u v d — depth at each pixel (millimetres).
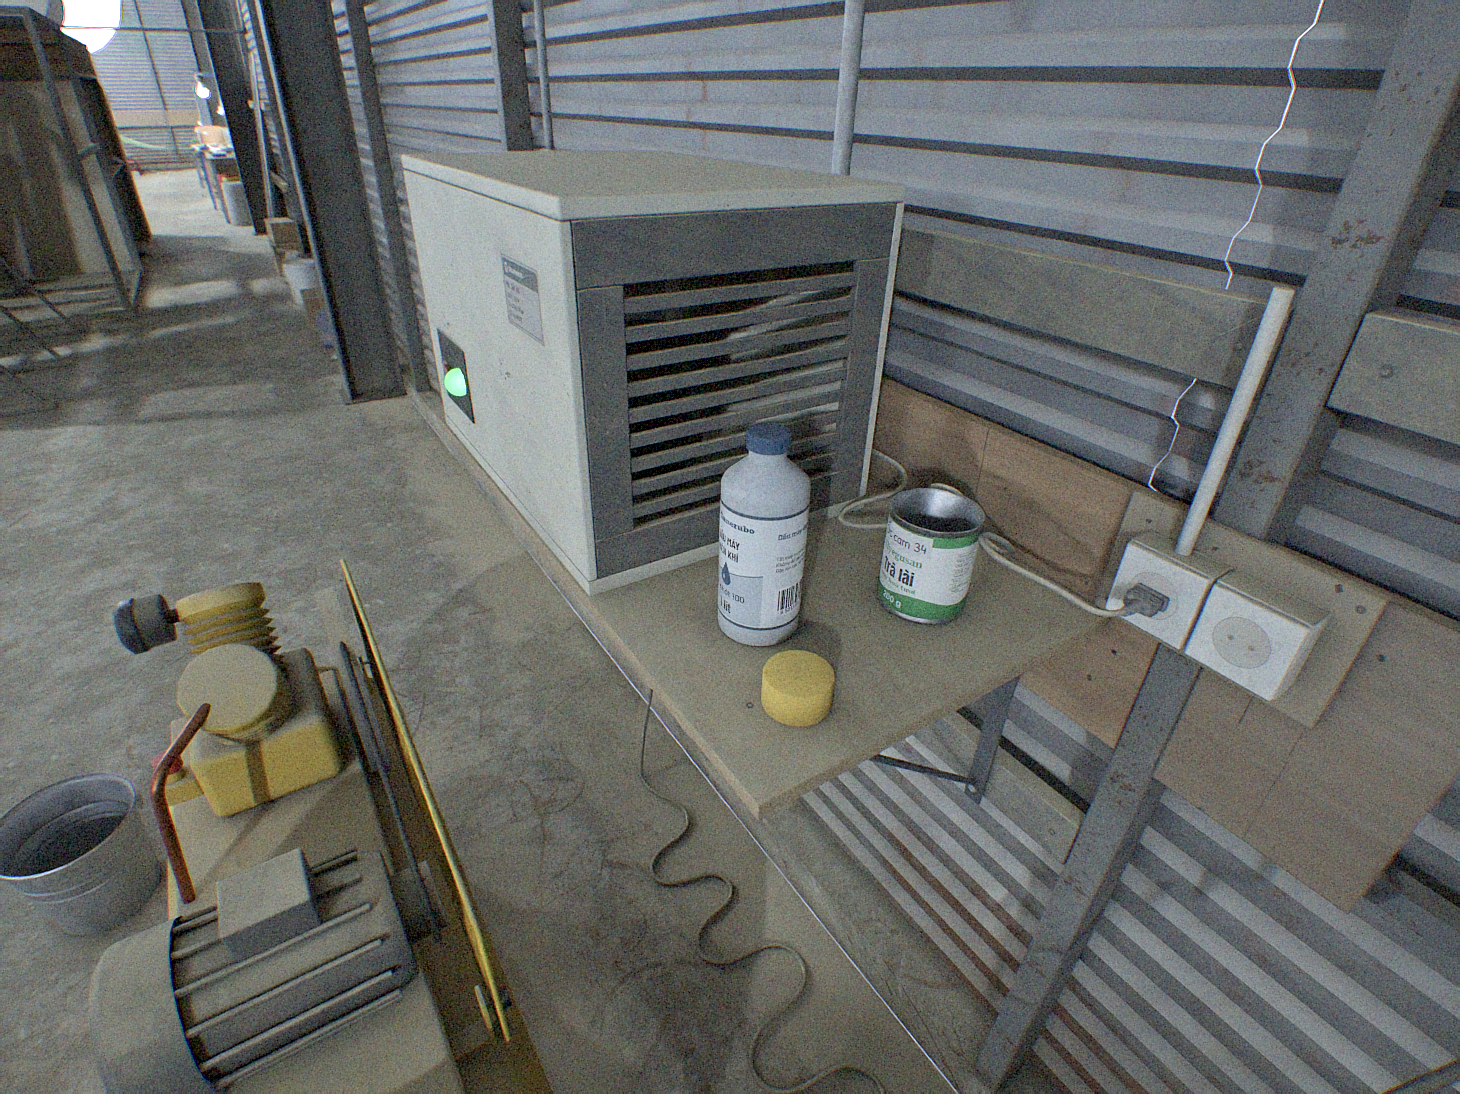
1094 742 1019
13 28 5901
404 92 3162
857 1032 1472
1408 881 685
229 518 3162
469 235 866
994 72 874
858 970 1582
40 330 5556
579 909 1686
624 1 1526
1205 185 732
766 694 679
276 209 9391
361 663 1414
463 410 1118
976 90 916
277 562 2879
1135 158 761
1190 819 914
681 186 725
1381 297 585
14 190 6519
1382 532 684
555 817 1902
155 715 2154
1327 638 648
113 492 3335
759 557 711
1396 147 530
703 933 1646
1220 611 679
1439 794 613
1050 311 806
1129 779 879
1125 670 846
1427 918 659
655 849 1829
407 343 4056
